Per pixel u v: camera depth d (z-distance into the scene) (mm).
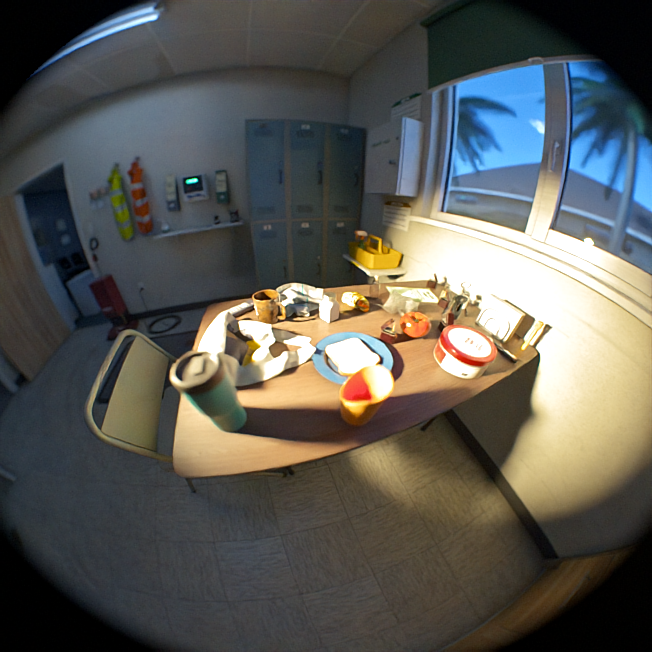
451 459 825
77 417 777
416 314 588
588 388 337
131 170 974
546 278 472
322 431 348
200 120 994
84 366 1181
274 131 1021
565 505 270
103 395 991
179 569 302
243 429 340
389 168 911
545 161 344
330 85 1046
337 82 1032
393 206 1192
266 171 1201
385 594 294
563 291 419
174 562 324
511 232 602
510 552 309
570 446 355
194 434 316
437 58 352
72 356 1248
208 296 2043
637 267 183
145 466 691
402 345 563
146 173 1107
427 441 937
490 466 703
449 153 742
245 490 709
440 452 870
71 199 862
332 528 582
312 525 592
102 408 907
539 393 523
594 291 315
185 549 397
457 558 378
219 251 1804
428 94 560
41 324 1067
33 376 859
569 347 415
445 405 387
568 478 314
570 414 387
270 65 784
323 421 366
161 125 888
